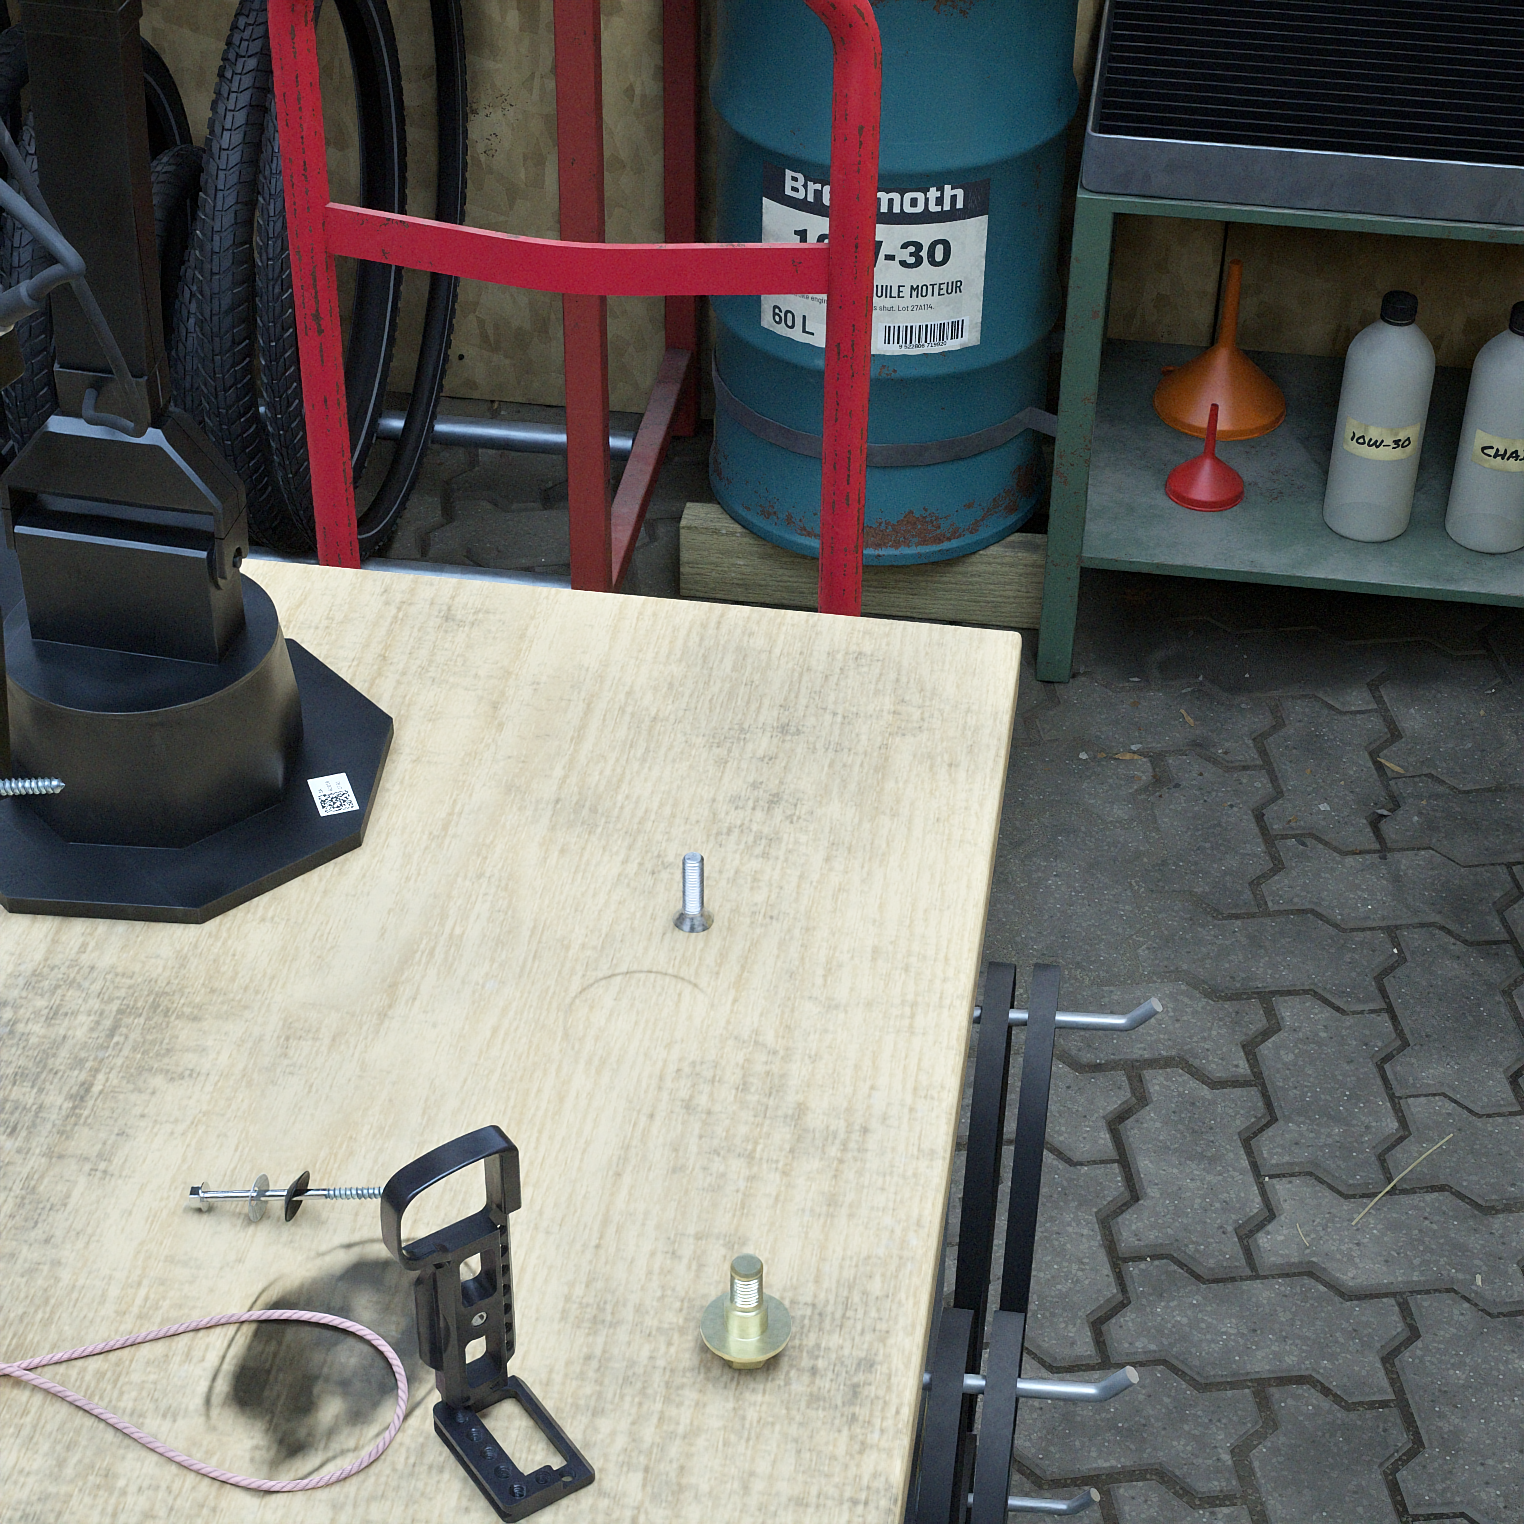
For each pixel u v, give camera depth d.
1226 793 2.877
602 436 2.780
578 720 1.419
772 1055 1.237
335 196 3.312
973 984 1.278
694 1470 1.065
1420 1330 2.346
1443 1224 2.429
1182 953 2.691
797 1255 1.148
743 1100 1.215
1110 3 2.967
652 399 3.227
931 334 2.866
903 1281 1.138
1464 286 3.174
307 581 1.510
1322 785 2.889
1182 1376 2.305
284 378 2.619
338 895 1.315
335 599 1.497
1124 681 3.022
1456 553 2.932
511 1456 1.069
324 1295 1.128
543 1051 1.237
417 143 3.257
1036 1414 2.267
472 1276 1.138
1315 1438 2.253
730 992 1.267
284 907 1.308
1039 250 2.894
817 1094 1.219
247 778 1.330
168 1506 1.050
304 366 1.800
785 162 2.787
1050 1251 2.401
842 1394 1.094
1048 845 2.811
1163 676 3.029
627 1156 1.189
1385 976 2.678
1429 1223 2.430
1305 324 3.229
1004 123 2.761
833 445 1.776
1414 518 2.982
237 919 1.301
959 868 1.335
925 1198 1.173
